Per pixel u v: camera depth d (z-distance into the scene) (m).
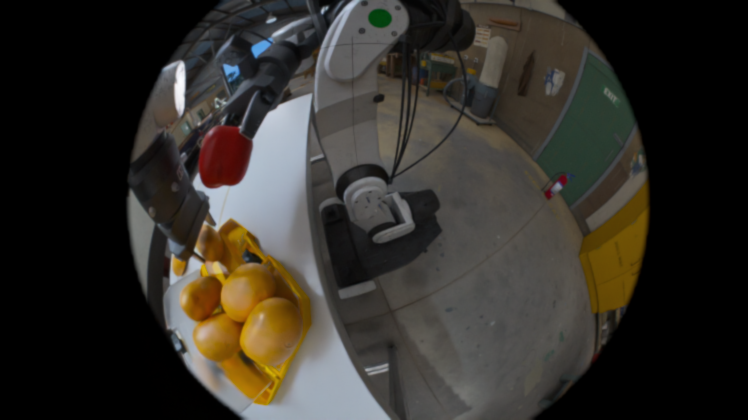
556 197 1.162
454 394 0.301
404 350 0.555
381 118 1.839
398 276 0.814
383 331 0.627
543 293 0.610
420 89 2.845
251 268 0.111
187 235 0.066
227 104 0.093
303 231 0.216
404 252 0.732
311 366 0.099
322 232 0.958
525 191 1.190
